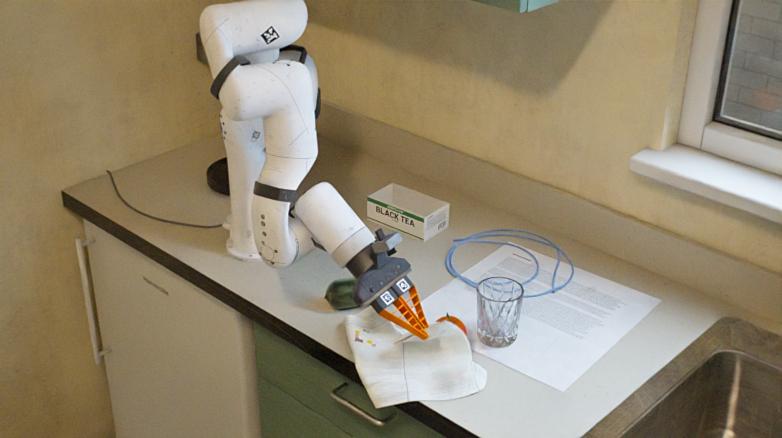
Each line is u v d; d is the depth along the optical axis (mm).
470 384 1642
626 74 1885
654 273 1973
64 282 2365
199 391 2200
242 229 1986
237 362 2044
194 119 2487
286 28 1639
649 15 1811
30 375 2383
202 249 2040
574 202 2051
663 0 1782
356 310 1853
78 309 2421
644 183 1941
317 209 1656
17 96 2120
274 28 1631
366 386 1671
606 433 1558
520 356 1732
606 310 1856
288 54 1831
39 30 2106
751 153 1827
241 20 1612
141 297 2236
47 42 2129
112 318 2375
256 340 1987
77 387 2499
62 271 2351
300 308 1858
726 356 1753
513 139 2129
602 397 1639
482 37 2092
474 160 2203
